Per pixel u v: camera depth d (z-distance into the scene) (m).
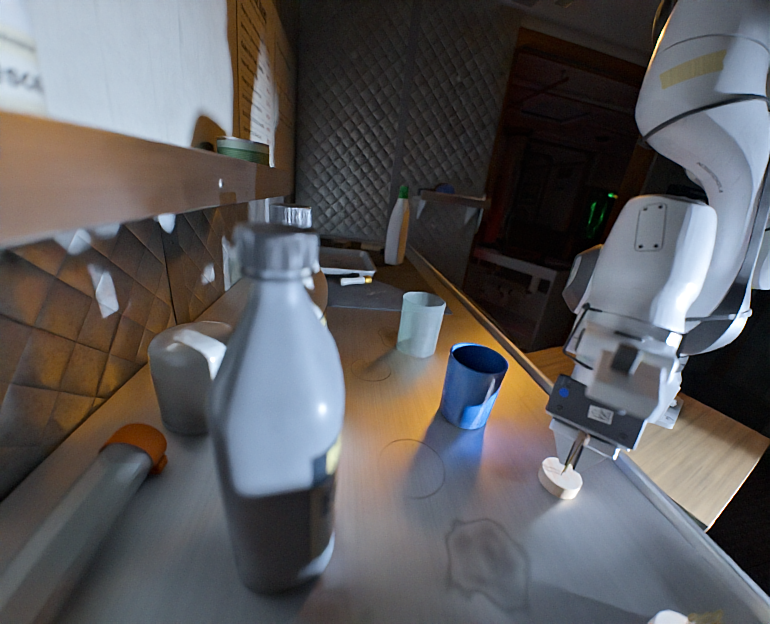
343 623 0.182
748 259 0.282
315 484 0.157
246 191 0.356
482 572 0.220
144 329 0.392
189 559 0.201
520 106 2.540
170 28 0.363
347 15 1.229
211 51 0.479
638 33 1.317
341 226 1.592
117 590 0.177
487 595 0.206
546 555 0.237
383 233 1.641
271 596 0.190
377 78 1.342
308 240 0.140
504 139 3.625
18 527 0.195
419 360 0.506
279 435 0.135
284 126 1.060
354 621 0.184
